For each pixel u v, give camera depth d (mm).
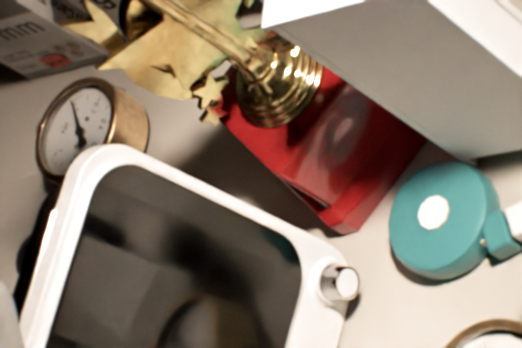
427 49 591
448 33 577
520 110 633
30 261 635
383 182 714
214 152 803
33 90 921
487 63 596
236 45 671
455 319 669
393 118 706
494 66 598
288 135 689
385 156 708
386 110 701
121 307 619
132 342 622
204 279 647
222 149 800
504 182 679
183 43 657
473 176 672
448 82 616
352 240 722
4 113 931
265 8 591
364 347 695
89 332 608
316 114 682
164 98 844
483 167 689
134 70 659
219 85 683
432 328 675
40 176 888
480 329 624
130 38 652
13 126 921
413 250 677
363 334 698
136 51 646
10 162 910
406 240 682
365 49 597
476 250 662
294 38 594
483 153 679
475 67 601
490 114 640
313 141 686
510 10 604
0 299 159
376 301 700
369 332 696
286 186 762
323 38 592
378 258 709
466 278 674
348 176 710
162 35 649
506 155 684
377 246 712
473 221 662
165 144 829
